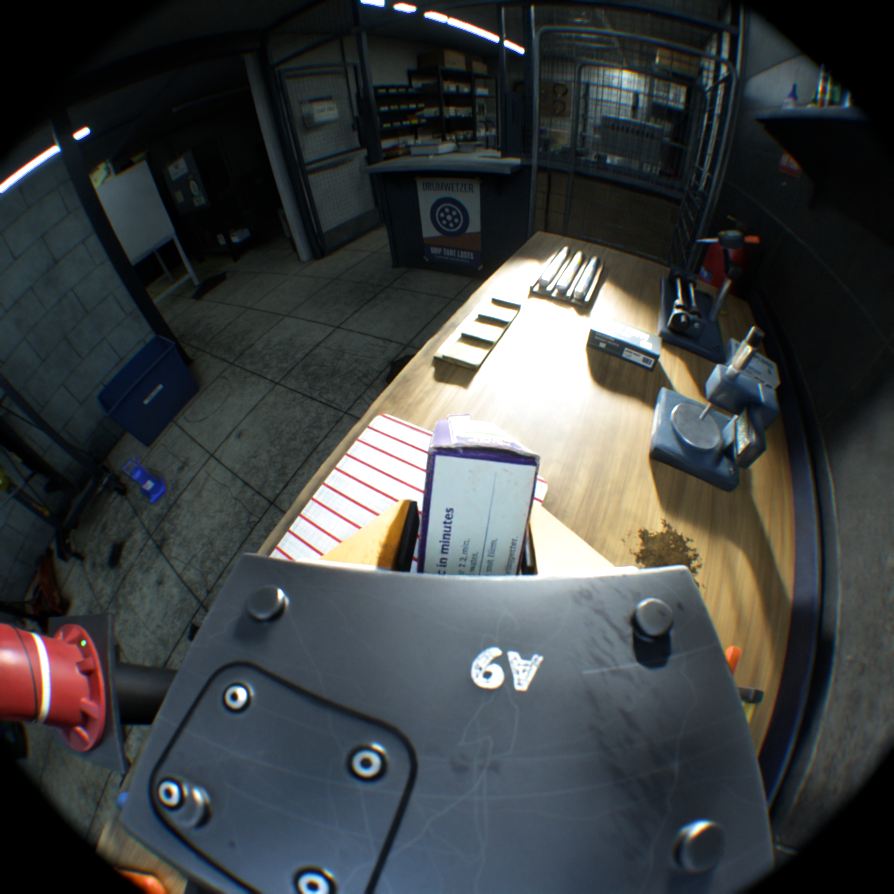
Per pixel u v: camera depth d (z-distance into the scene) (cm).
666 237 146.8
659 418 41.8
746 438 28.5
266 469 153.3
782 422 43.0
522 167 155.7
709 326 55.5
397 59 218.7
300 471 151.4
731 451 36.5
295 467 152.9
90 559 123.0
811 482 30.8
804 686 16.9
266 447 161.3
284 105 171.2
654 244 155.0
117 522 137.9
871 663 9.9
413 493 40.6
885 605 11.5
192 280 341.2
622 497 38.5
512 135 138.4
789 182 38.8
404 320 214.8
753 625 26.5
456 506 7.8
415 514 9.9
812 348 37.2
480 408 47.9
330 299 242.8
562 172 150.6
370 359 193.7
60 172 55.8
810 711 14.6
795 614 24.7
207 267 361.0
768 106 36.0
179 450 165.5
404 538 8.9
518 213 183.7
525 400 48.3
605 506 38.0
